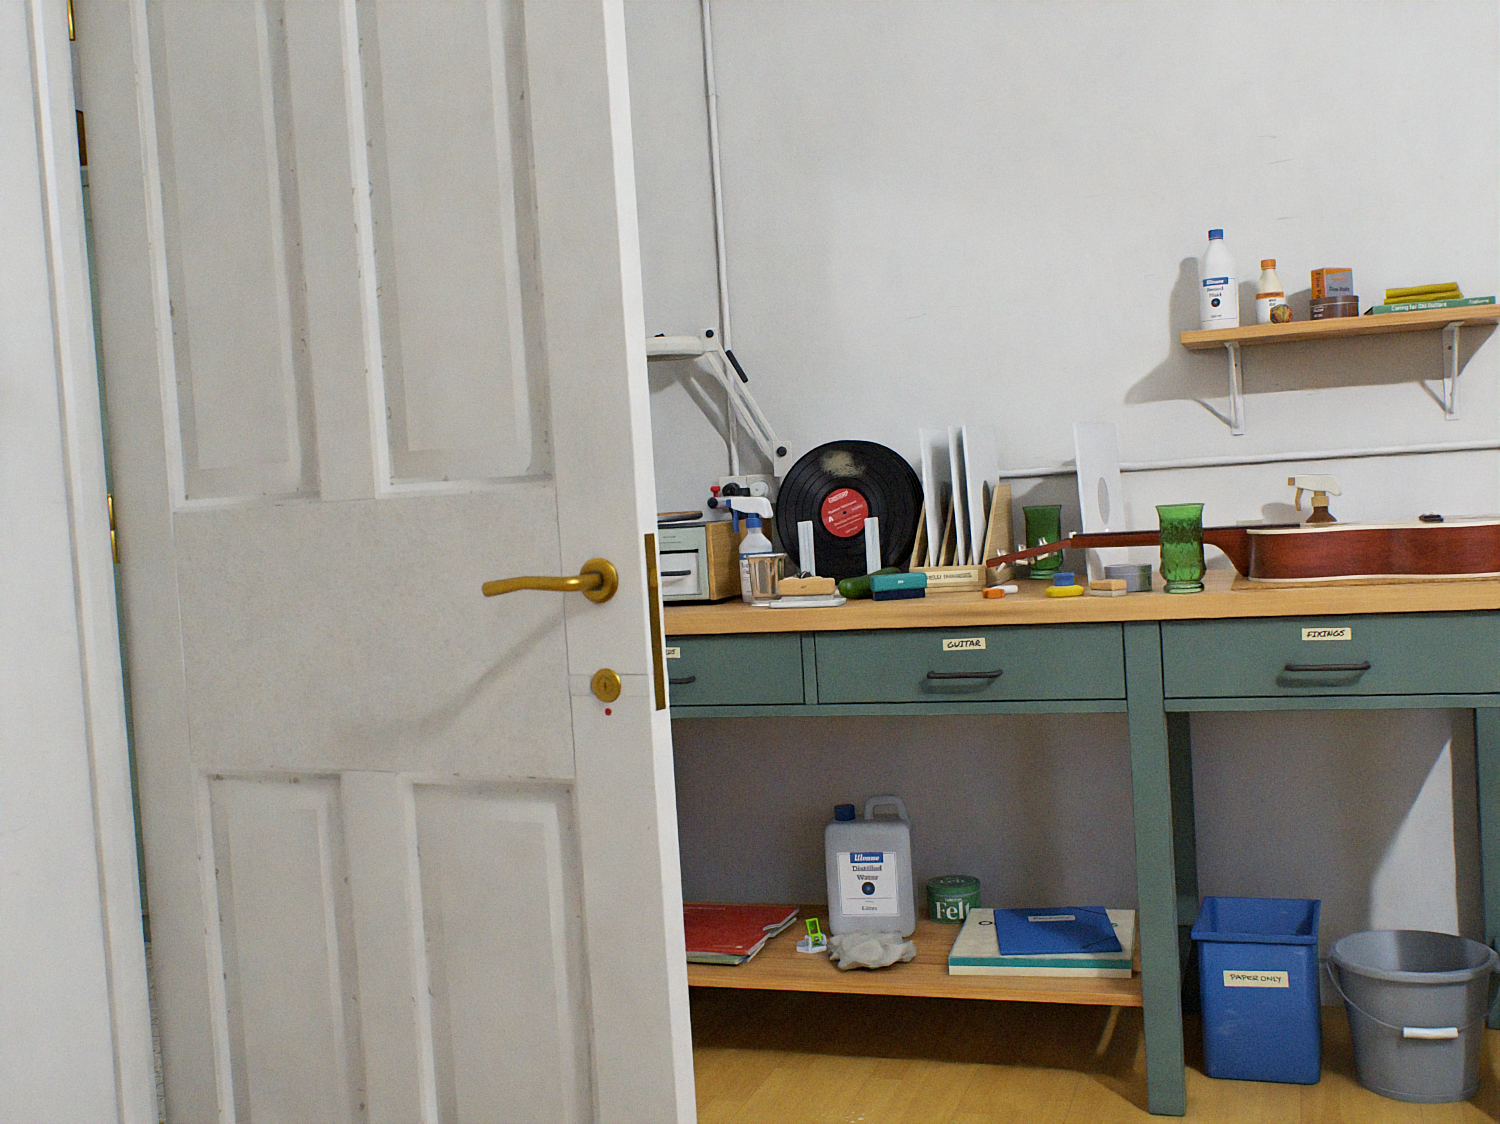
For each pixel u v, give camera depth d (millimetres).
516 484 1852
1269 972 2841
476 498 1879
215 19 2033
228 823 2128
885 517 3251
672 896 1807
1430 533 2613
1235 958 2861
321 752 2030
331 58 1938
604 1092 1851
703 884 3678
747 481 3543
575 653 1825
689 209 3581
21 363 2047
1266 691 2642
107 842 2133
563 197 1788
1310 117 3145
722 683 2957
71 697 2104
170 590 2143
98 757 2126
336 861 2044
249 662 2081
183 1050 2197
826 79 3458
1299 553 2712
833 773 3558
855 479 3274
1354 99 3116
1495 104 3036
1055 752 3392
